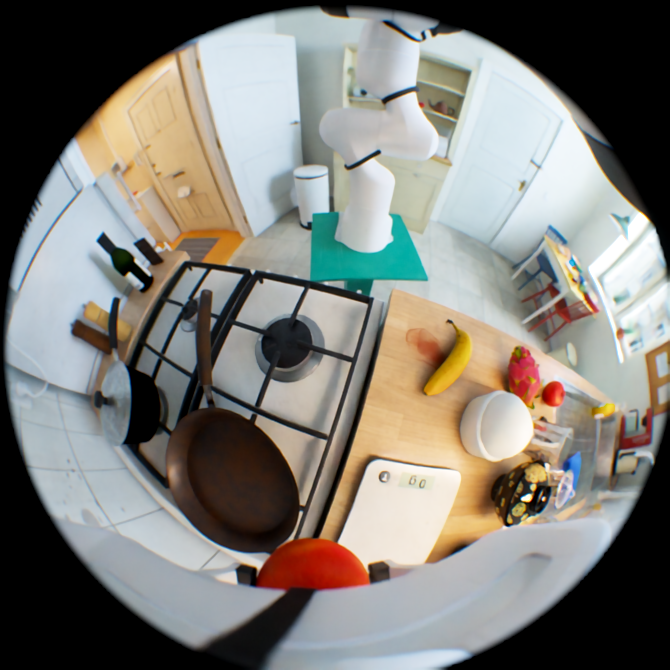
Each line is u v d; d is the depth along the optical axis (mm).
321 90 678
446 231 1792
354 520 201
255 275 367
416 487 218
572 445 216
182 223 1663
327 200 1486
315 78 536
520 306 1464
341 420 311
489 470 232
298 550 61
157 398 256
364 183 328
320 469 245
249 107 551
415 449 255
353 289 723
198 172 988
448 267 1567
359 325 373
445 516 195
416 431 265
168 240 1750
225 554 159
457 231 1819
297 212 1821
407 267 502
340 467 310
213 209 1462
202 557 123
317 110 914
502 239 1575
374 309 386
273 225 1735
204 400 312
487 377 295
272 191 1434
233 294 349
